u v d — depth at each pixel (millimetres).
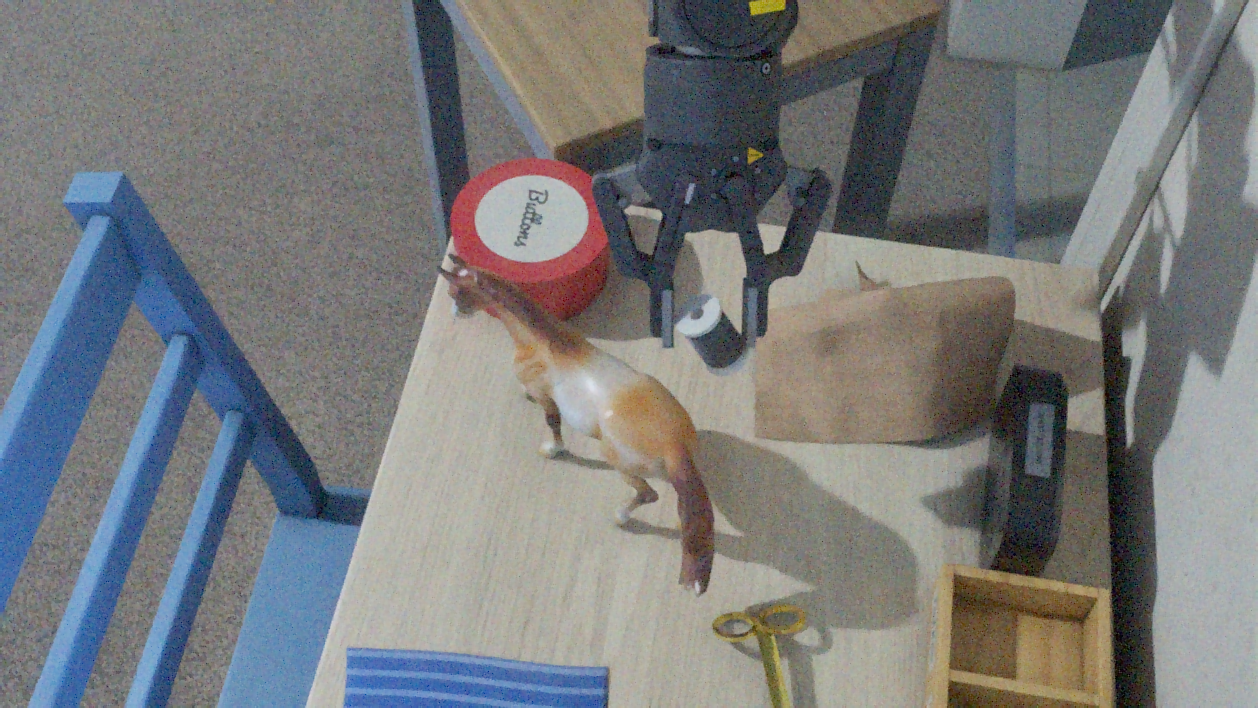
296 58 2196
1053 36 2143
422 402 954
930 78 2185
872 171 1314
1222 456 768
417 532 897
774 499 913
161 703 980
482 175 1002
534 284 949
